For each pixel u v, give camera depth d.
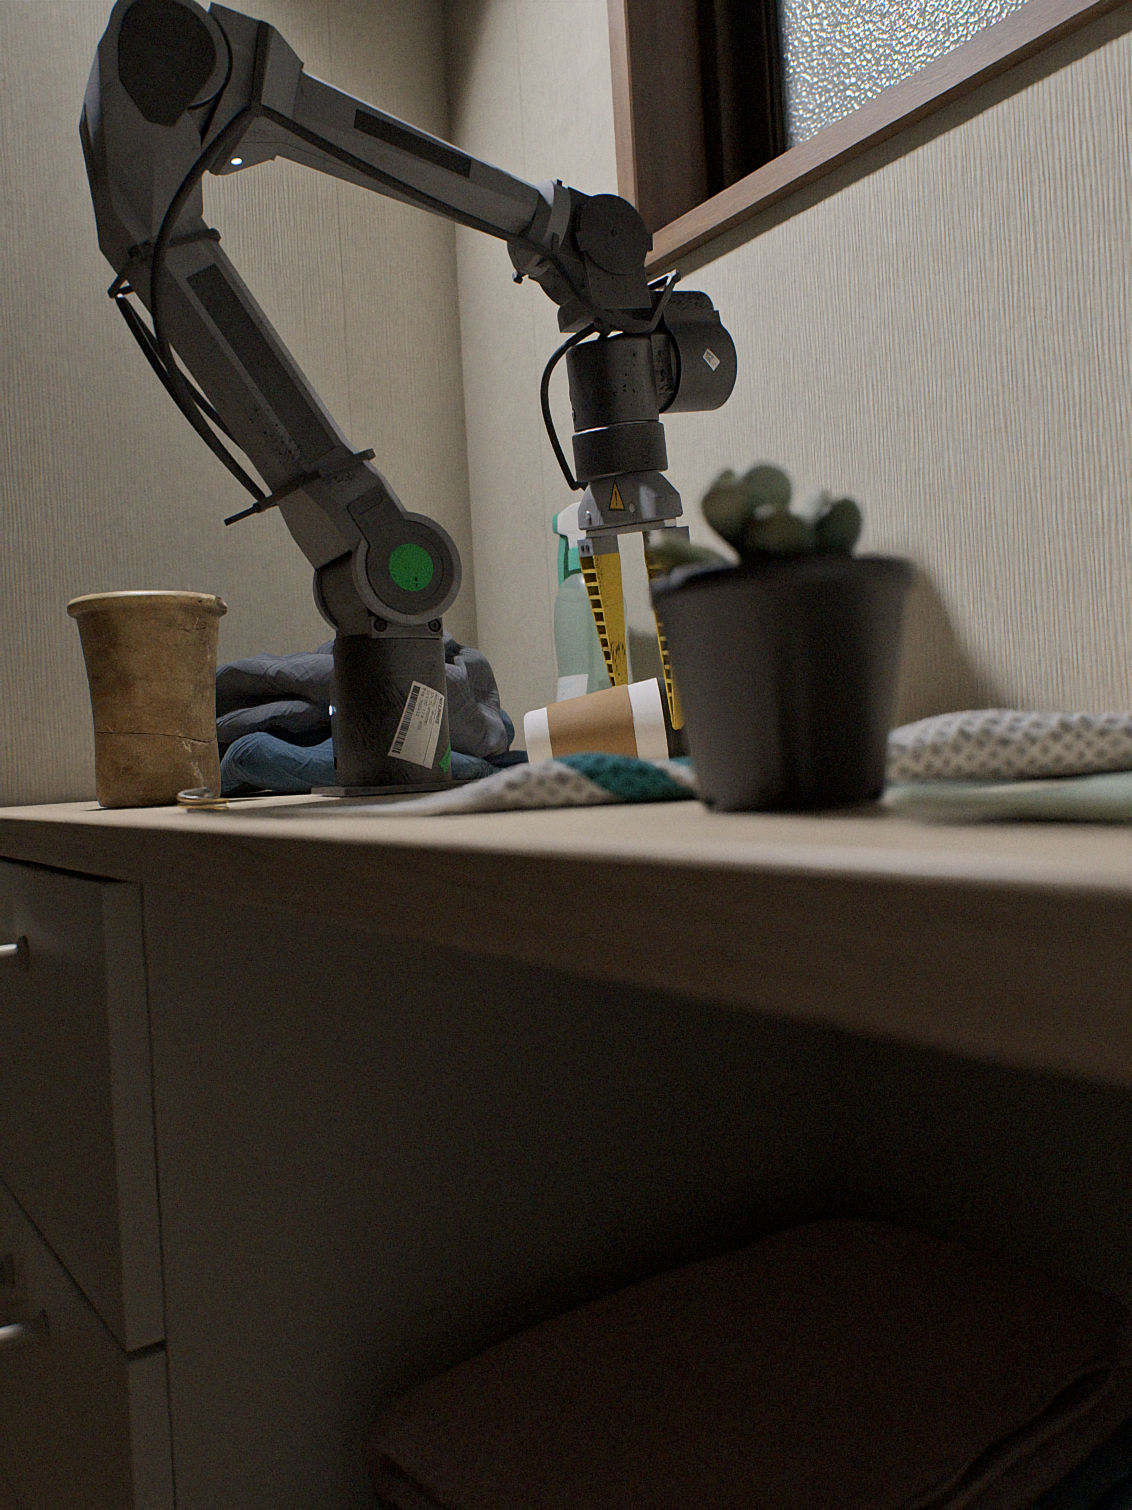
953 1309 0.529
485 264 1.147
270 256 1.072
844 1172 0.793
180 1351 0.530
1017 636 0.692
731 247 0.871
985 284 0.700
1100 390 0.645
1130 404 0.631
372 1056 0.592
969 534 0.716
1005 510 0.695
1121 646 0.641
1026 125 0.674
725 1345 0.516
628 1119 0.687
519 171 1.092
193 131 0.588
